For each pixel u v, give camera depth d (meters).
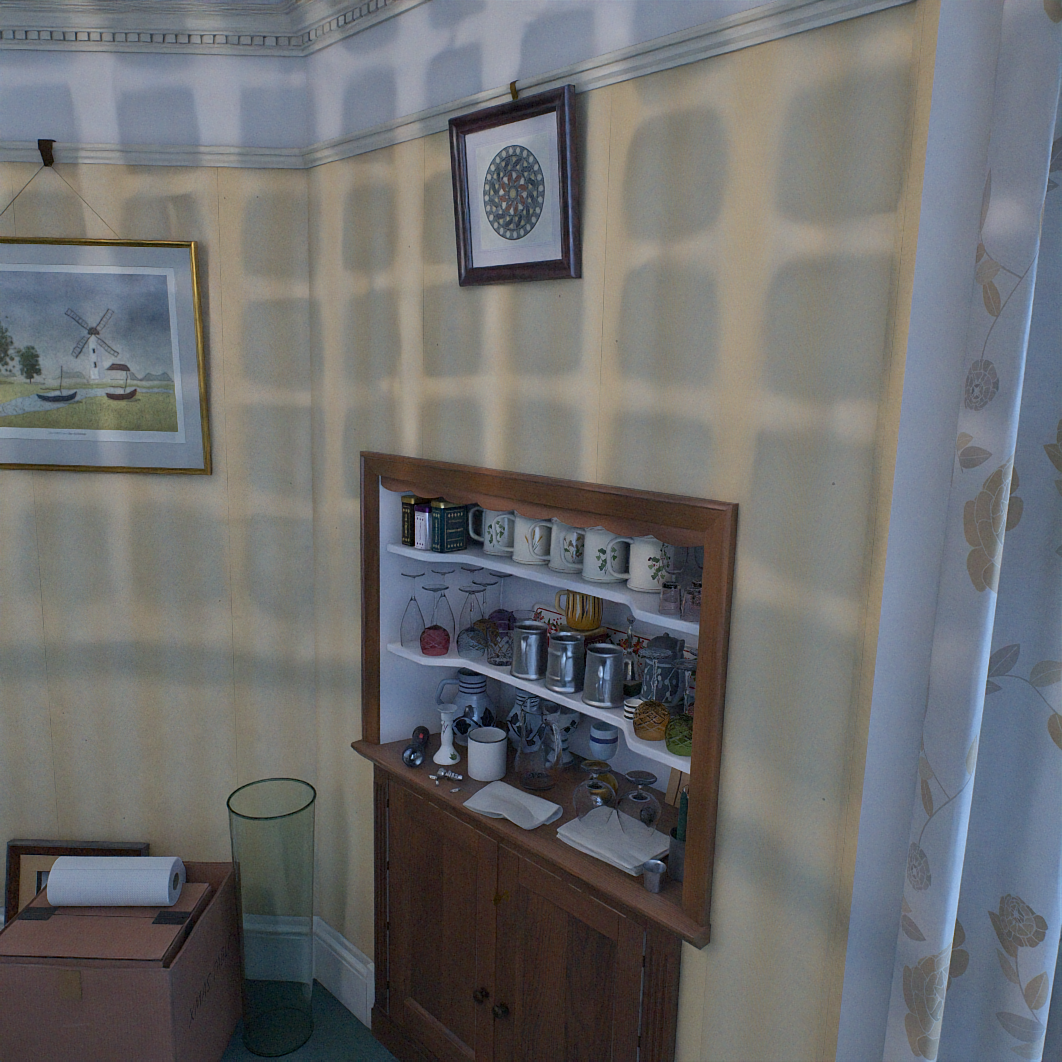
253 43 2.164
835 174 1.256
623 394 1.574
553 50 1.608
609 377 1.593
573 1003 1.822
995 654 1.160
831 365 1.290
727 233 1.390
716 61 1.373
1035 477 1.118
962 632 1.091
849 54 1.224
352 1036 2.384
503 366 1.789
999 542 1.044
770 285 1.347
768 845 1.453
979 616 1.064
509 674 2.018
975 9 1.082
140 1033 1.971
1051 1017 1.224
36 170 2.236
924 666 1.230
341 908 2.497
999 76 1.054
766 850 1.457
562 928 1.822
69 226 2.260
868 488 1.269
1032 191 0.990
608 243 1.563
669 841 1.792
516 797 1.963
